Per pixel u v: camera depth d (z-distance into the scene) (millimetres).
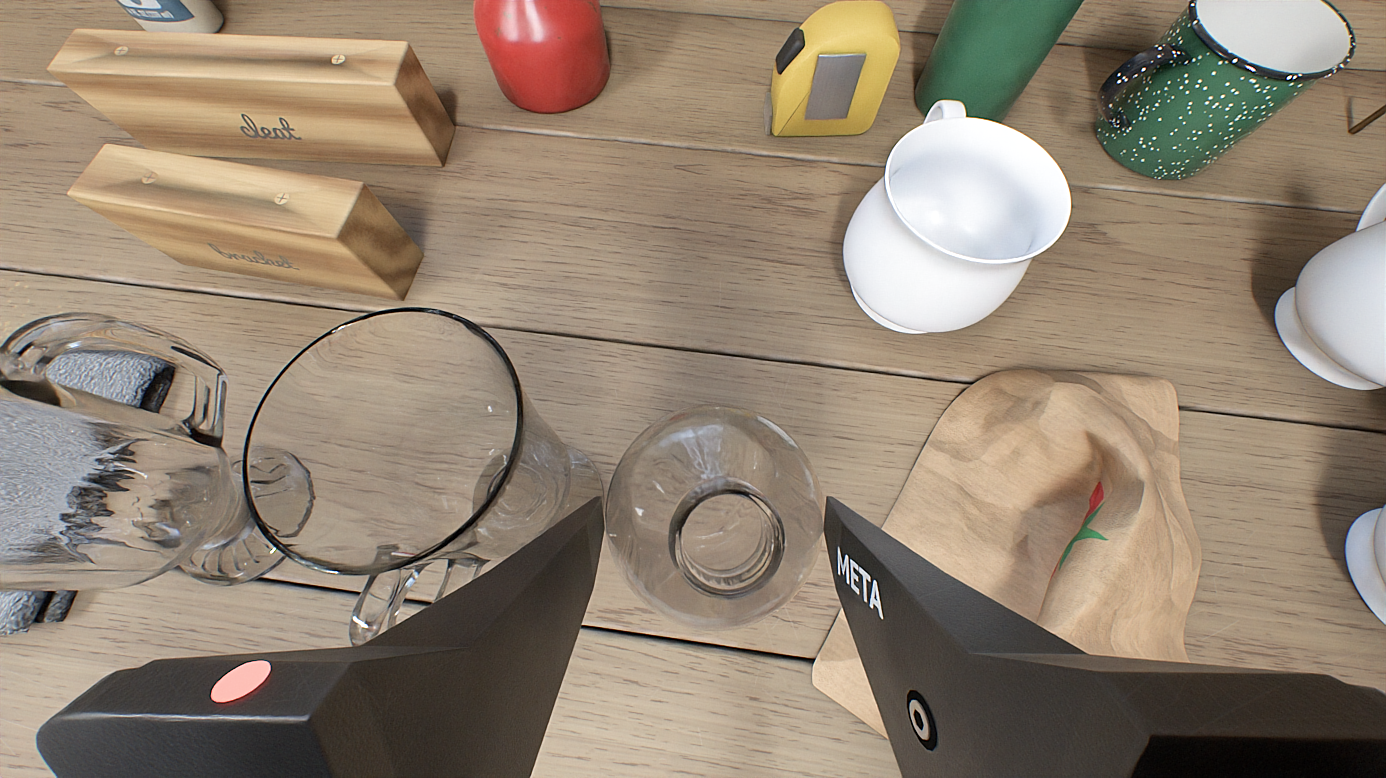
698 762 229
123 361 288
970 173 279
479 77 383
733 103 372
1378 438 281
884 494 271
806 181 346
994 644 67
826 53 300
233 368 298
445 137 351
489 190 344
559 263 323
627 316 310
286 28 403
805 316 309
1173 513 244
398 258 302
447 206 340
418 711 59
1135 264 321
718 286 317
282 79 294
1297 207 340
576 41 330
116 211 271
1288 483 272
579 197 342
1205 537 262
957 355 299
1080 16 372
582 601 108
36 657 245
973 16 300
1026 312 309
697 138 360
